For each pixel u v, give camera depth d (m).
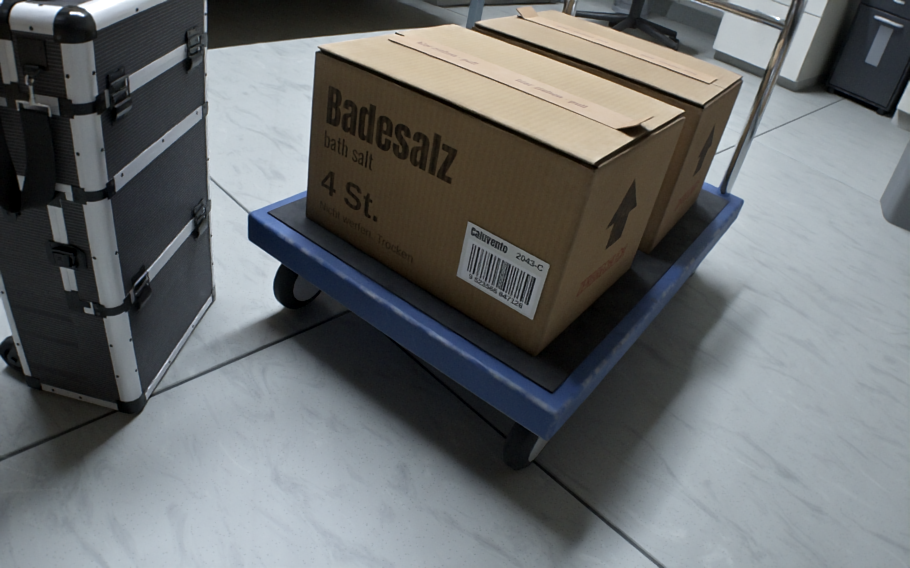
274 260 1.030
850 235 1.500
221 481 0.678
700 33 3.413
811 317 1.151
